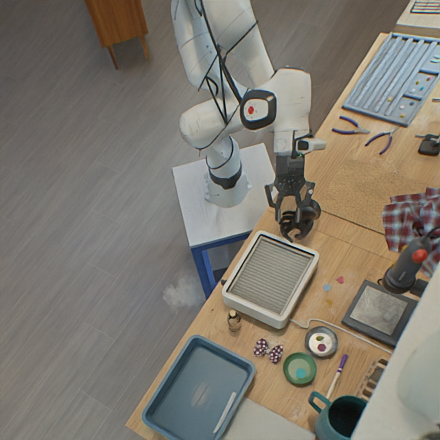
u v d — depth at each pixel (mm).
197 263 1622
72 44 2883
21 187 2493
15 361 2075
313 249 1235
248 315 1184
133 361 1996
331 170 1331
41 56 2875
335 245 1231
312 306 1169
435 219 1140
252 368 1071
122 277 2179
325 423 905
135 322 2072
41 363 2054
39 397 1989
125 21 2480
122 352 2021
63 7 3000
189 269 2146
